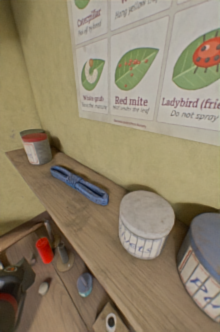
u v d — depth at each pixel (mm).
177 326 156
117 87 287
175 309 169
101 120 359
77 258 730
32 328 508
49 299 581
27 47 516
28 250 761
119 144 347
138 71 244
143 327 155
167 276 200
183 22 179
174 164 260
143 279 196
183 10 175
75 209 312
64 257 669
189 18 173
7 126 606
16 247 774
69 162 528
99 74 310
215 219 190
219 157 205
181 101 212
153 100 243
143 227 189
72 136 509
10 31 516
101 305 569
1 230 739
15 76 570
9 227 767
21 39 528
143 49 225
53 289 611
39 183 400
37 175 439
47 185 392
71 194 359
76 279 647
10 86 569
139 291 184
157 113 246
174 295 181
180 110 218
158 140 266
